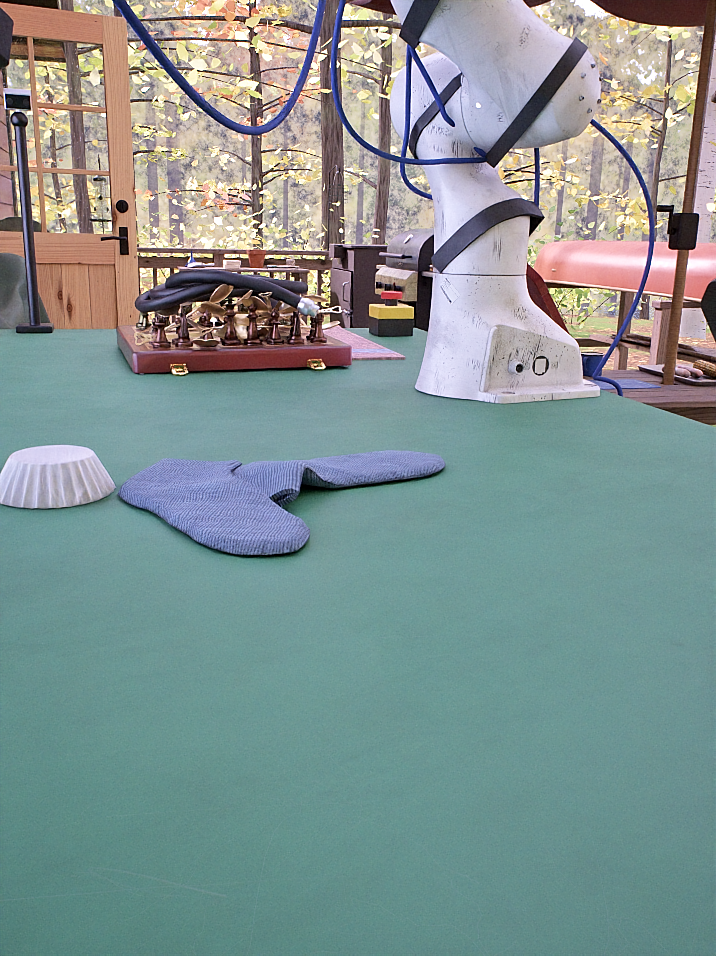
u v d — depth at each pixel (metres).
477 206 1.000
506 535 0.571
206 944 0.241
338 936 0.244
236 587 0.479
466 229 1.006
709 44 2.865
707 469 0.747
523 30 0.916
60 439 0.802
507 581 0.495
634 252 5.845
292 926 0.247
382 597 0.470
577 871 0.271
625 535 0.577
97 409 0.937
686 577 0.507
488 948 0.241
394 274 5.384
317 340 1.261
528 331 1.038
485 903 0.257
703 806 0.304
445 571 0.508
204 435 0.830
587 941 0.245
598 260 6.182
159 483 0.641
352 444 0.808
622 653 0.413
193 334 1.229
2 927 0.246
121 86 4.184
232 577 0.492
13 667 0.388
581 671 0.395
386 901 0.257
